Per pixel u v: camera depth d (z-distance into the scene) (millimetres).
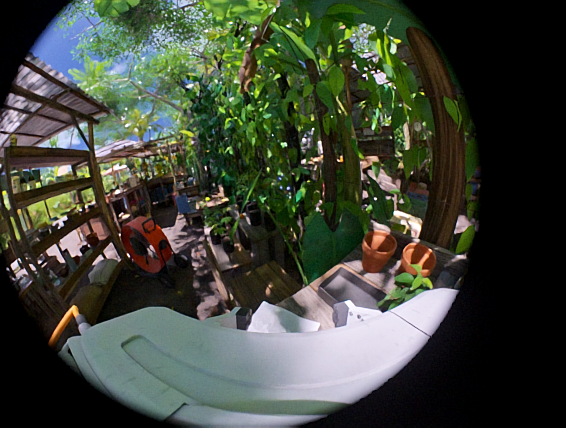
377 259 243
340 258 452
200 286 1218
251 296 651
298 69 782
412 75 132
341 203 729
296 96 637
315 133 1014
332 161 743
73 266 612
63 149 693
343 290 264
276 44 582
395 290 102
